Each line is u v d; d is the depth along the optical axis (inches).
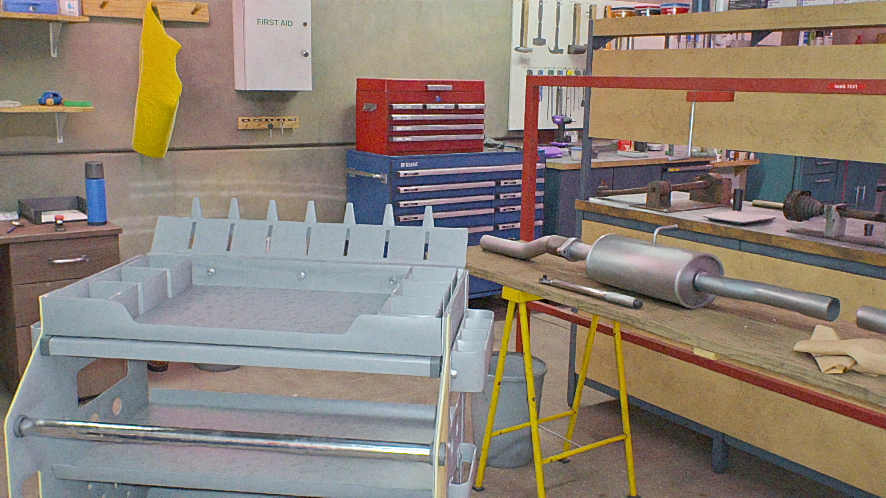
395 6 192.95
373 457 50.34
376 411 68.24
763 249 114.65
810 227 118.46
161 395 70.27
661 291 93.16
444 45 202.24
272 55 171.78
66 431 52.31
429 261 66.69
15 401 52.75
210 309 61.12
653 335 131.03
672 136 124.82
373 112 182.59
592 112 137.13
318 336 52.95
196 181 173.21
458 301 59.33
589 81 119.33
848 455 107.56
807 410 111.45
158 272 63.10
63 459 58.22
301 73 176.00
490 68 211.14
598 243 101.39
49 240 137.51
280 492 55.42
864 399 71.01
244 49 168.84
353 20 187.50
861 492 106.99
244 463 59.73
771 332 85.35
